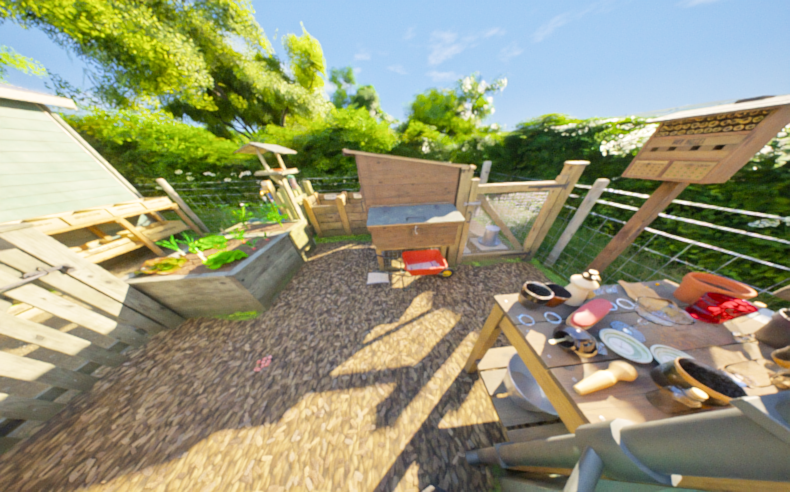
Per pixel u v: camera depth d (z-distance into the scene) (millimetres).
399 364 1107
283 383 1029
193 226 2820
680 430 171
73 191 2028
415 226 1267
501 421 693
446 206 1446
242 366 1120
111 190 2304
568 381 403
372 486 700
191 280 1231
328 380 1037
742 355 444
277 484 710
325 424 866
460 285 1760
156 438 837
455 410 901
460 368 1077
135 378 1072
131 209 2189
